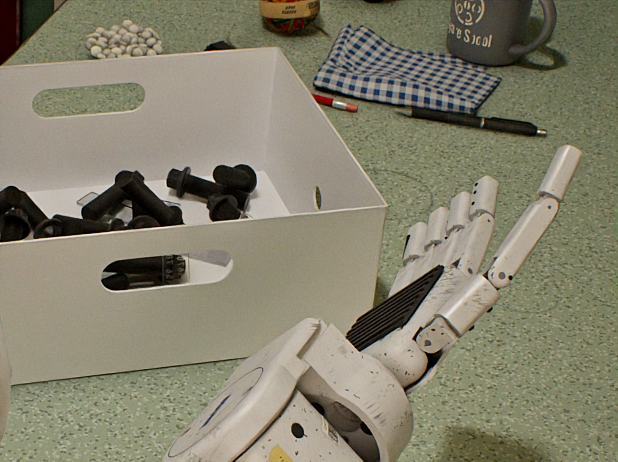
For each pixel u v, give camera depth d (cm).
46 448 110.2
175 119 136.4
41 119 133.2
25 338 113.5
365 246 116.5
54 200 135.9
